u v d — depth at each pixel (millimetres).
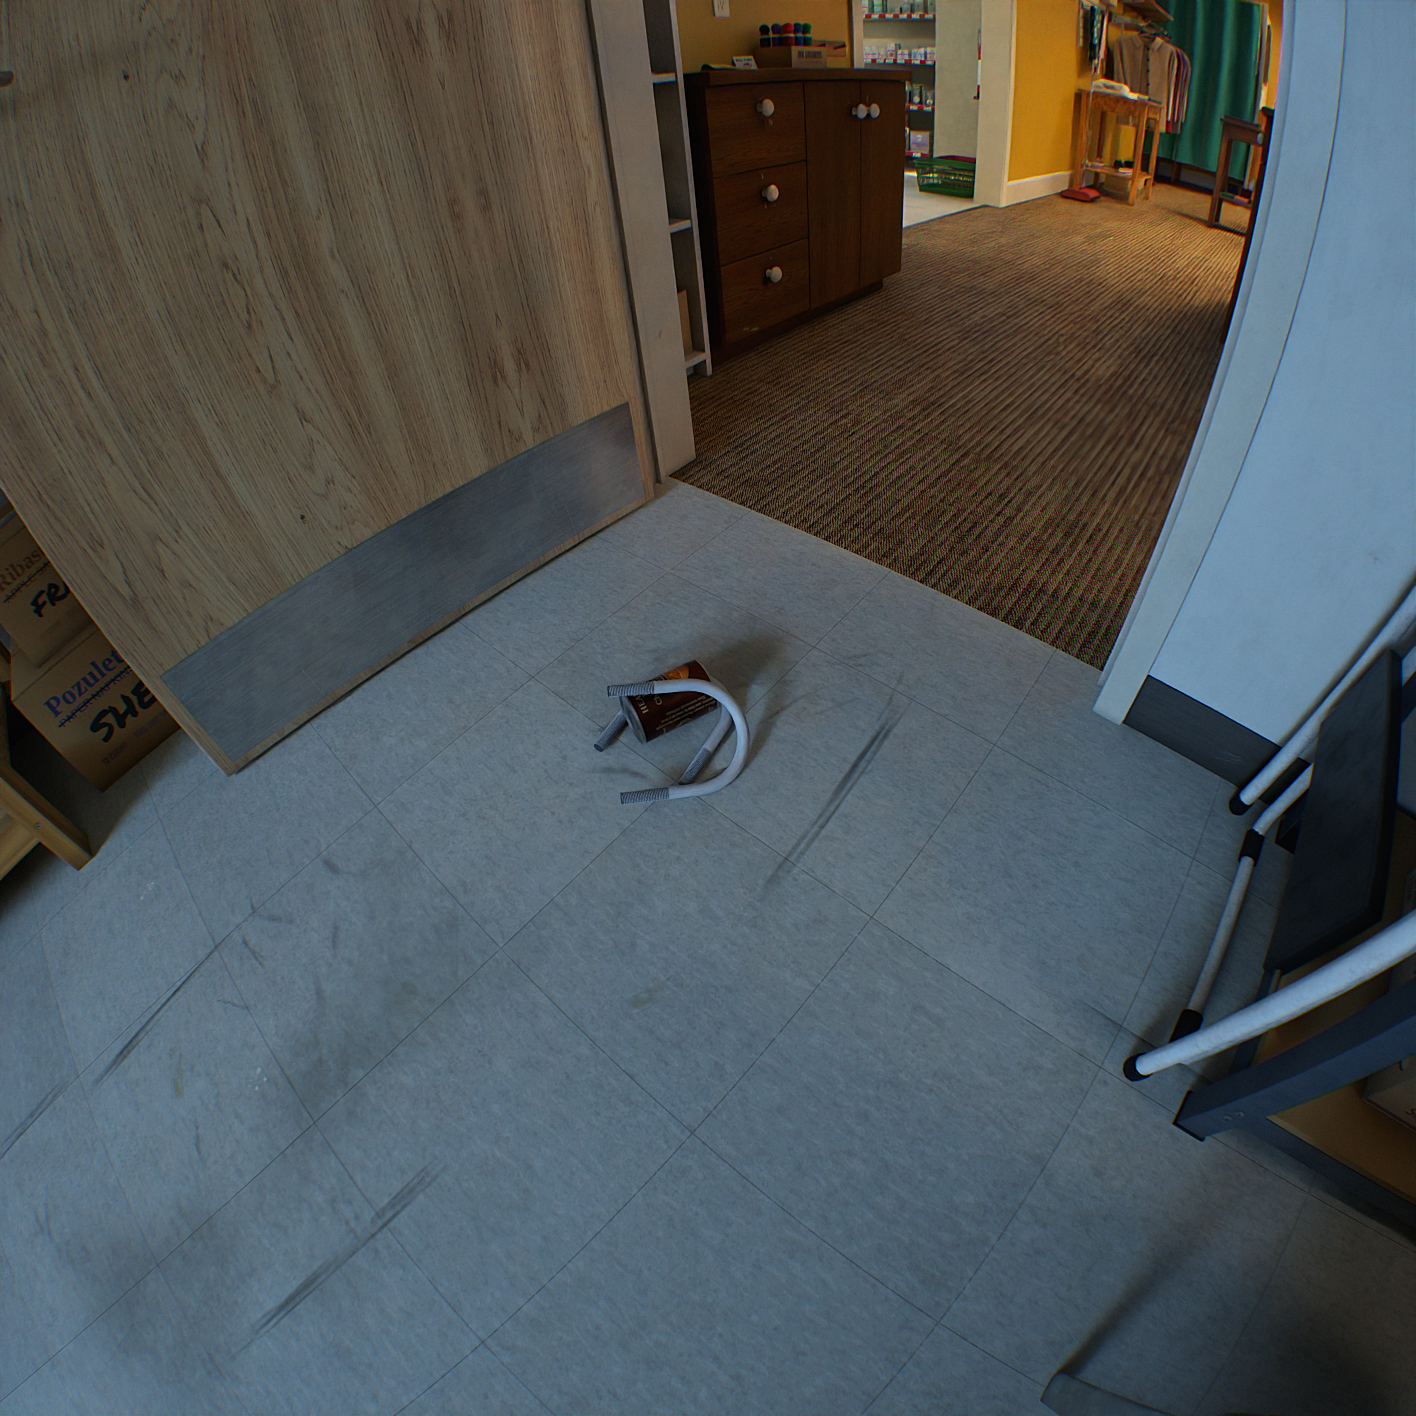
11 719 1047
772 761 905
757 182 1438
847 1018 678
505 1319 493
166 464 675
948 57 3539
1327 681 624
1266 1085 420
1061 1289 465
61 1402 309
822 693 974
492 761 944
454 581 1094
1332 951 515
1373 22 207
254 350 686
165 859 866
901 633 1039
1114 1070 598
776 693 981
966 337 1829
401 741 983
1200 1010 597
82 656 853
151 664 777
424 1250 537
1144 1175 521
